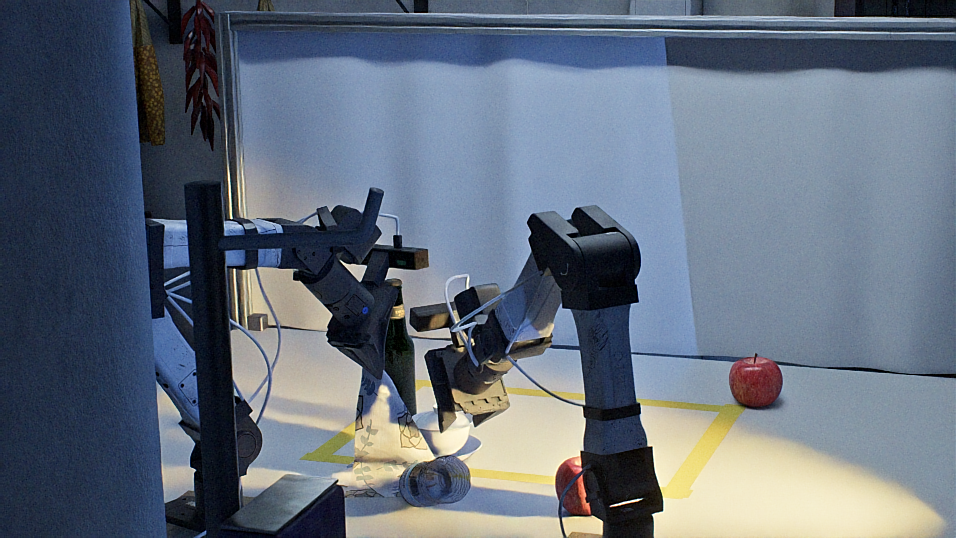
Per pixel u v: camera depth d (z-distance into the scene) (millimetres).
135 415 1601
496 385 2598
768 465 2665
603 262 2217
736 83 3083
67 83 1472
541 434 2825
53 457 1481
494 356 2445
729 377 2935
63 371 1488
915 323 3056
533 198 3239
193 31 3592
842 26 2952
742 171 3115
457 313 2607
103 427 1552
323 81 3323
